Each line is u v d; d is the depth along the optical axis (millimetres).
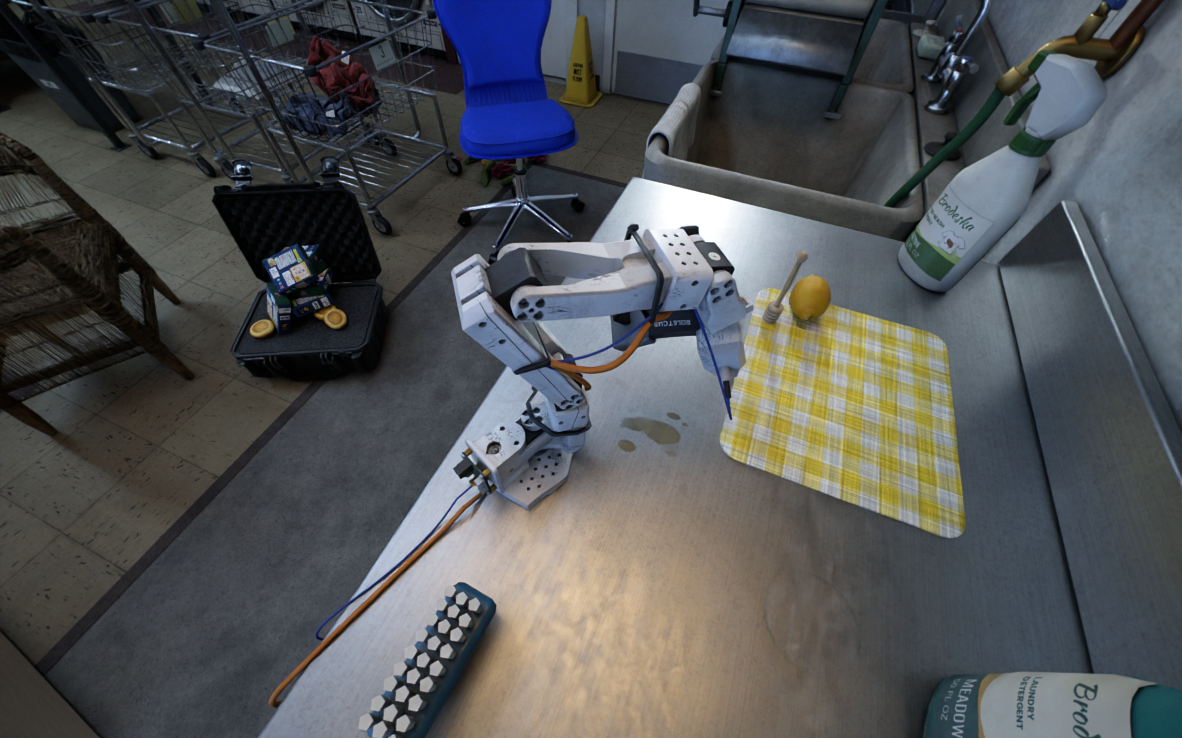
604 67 2980
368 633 360
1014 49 886
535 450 409
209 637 1113
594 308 268
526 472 430
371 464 1400
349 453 1421
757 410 494
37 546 1233
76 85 2413
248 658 1088
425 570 389
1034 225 641
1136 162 506
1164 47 524
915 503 434
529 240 2098
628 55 2871
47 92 2501
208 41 1632
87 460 1388
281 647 1103
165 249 2002
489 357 1669
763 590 385
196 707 1029
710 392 510
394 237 2089
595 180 2425
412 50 3512
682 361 537
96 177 2338
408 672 281
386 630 361
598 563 396
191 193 2269
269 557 1229
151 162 2438
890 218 775
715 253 300
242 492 1337
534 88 1823
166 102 2877
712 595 382
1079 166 593
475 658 351
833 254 666
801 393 509
